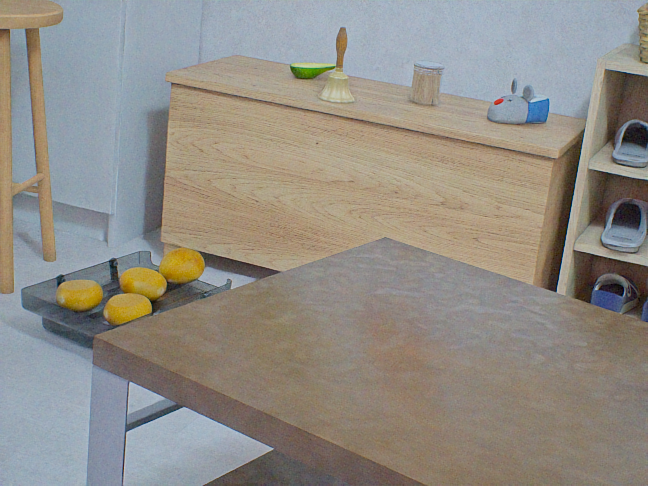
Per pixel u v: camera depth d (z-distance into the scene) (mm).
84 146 2961
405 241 2709
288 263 2839
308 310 1572
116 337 1429
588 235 2686
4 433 2096
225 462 2082
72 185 3004
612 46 2806
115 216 3002
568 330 1602
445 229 2665
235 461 2088
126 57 2889
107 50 2868
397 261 1790
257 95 2748
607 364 1507
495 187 2596
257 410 1294
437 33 2961
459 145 2604
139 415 1514
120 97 2907
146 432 2152
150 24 2956
